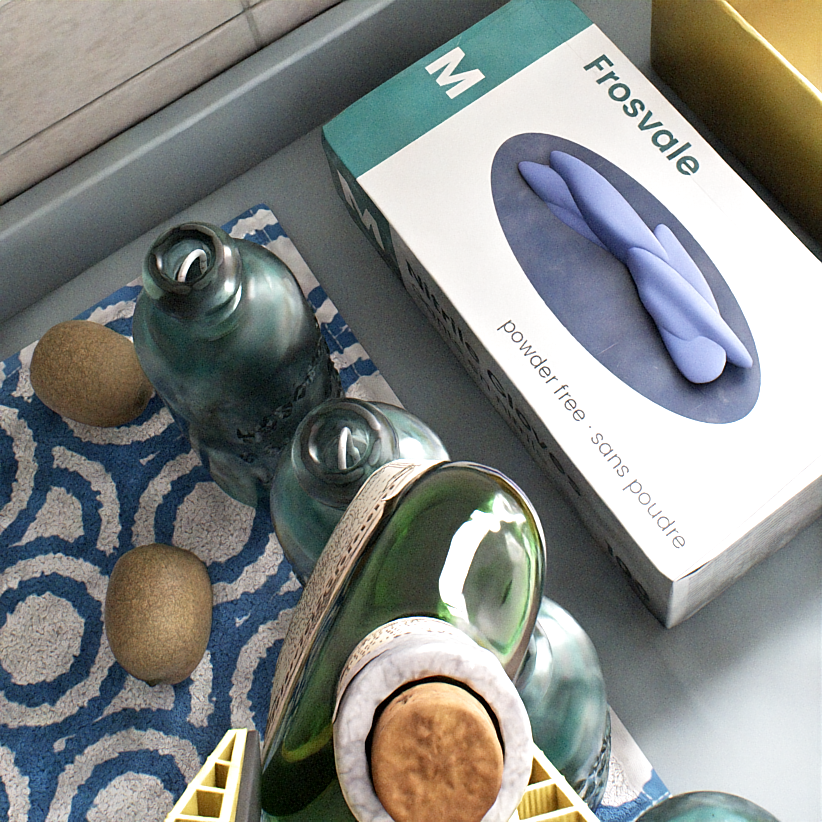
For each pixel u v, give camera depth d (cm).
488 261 60.4
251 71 67.5
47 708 59.5
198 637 57.3
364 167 63.4
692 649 58.2
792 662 57.6
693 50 66.3
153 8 62.4
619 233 59.3
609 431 56.2
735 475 54.8
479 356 60.2
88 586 61.8
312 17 69.1
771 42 71.8
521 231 61.0
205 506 63.0
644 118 63.1
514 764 20.1
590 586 59.9
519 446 63.2
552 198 61.3
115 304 68.5
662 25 67.7
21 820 57.4
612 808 55.2
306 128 72.0
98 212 67.2
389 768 19.2
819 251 66.3
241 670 59.4
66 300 69.3
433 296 62.0
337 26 68.3
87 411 62.3
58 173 65.9
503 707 20.3
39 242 66.3
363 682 20.3
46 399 63.0
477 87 64.8
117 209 67.9
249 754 25.1
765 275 58.8
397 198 62.4
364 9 68.6
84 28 60.9
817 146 61.0
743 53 62.2
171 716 58.8
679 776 55.9
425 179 62.7
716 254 59.4
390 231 62.6
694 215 60.4
